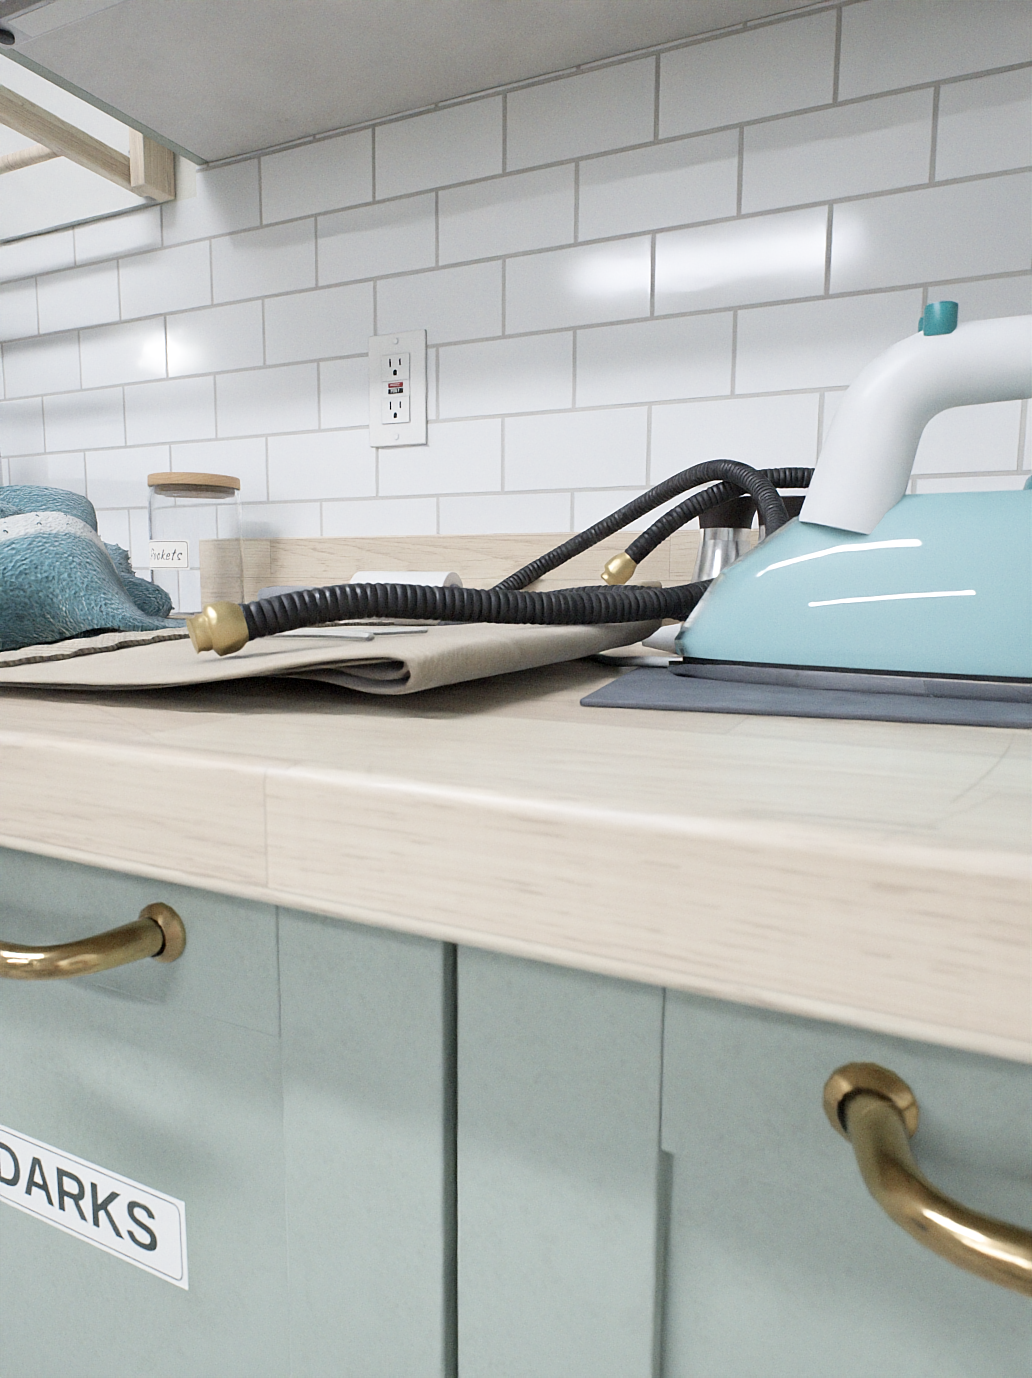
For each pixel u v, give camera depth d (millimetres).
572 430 827
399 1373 269
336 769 203
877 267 701
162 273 1024
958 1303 203
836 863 153
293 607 339
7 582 447
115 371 1073
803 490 743
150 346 1044
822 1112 204
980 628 309
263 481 992
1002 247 663
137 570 1092
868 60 689
